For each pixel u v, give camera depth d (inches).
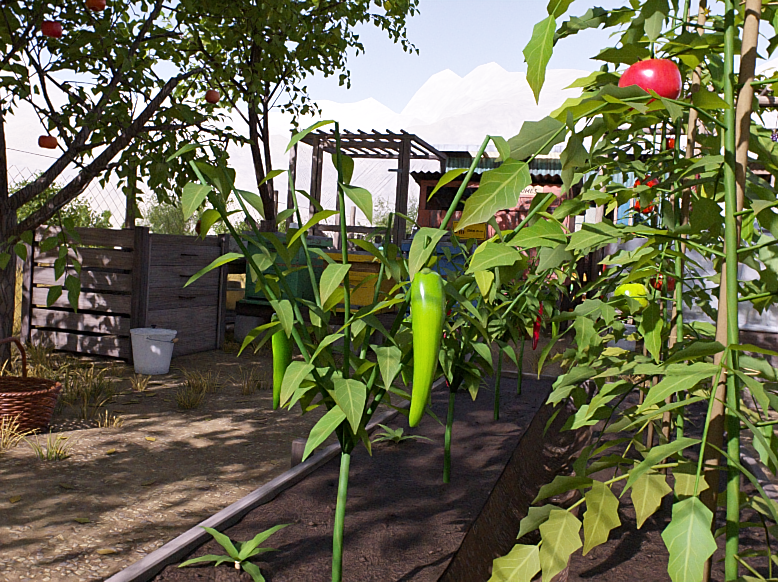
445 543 47.41
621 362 59.34
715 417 30.37
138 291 154.76
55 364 150.18
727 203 29.62
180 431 103.18
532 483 72.82
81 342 160.93
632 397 106.95
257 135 229.26
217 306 186.47
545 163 486.21
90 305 159.90
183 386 135.70
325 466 62.01
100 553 61.24
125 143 125.65
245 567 40.55
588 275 305.06
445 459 60.26
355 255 188.13
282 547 44.86
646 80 31.09
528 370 184.71
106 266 158.26
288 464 90.63
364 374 35.65
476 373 59.28
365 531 48.67
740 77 29.69
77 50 162.95
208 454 92.75
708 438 30.56
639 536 50.65
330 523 49.83
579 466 41.56
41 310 164.37
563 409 112.50
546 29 31.06
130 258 156.17
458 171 27.41
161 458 89.75
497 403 84.57
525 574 29.08
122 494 76.22
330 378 35.90
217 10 189.76
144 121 124.77
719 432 30.36
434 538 47.98
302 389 36.37
